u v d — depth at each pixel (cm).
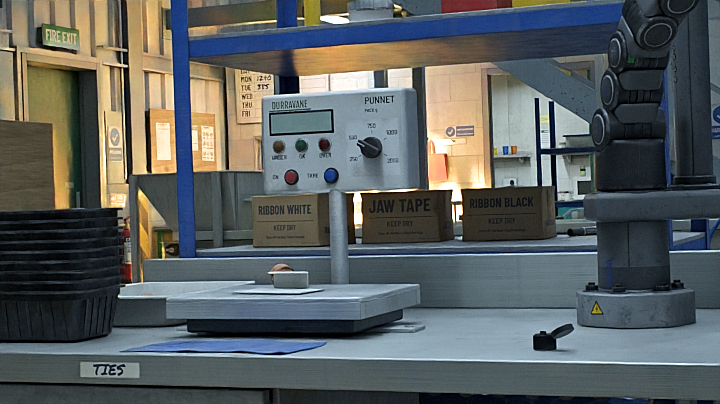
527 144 1488.8
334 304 176.7
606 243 183.2
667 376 143.3
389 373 155.6
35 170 410.7
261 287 201.4
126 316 205.1
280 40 236.0
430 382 153.7
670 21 174.3
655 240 181.3
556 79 839.3
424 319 201.6
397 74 1099.7
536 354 154.4
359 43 230.2
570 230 251.4
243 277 233.4
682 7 172.7
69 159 962.3
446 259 219.0
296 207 248.2
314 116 207.0
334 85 1121.6
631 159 181.0
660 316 177.9
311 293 185.3
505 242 236.8
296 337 182.1
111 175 985.8
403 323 196.5
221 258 235.2
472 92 1075.1
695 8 187.0
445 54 252.6
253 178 751.6
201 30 1134.5
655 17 173.7
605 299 179.8
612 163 182.1
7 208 397.2
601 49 253.5
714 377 141.4
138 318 204.4
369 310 178.2
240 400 164.3
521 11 219.2
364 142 201.3
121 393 170.9
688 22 187.1
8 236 186.5
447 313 210.2
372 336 180.0
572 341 166.2
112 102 1004.6
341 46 233.0
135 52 1021.5
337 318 176.6
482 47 242.6
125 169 1008.5
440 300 219.5
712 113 1080.3
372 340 175.1
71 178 963.9
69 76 965.7
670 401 210.3
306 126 207.5
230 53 239.8
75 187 968.2
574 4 215.8
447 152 1084.0
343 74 1118.2
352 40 230.7
